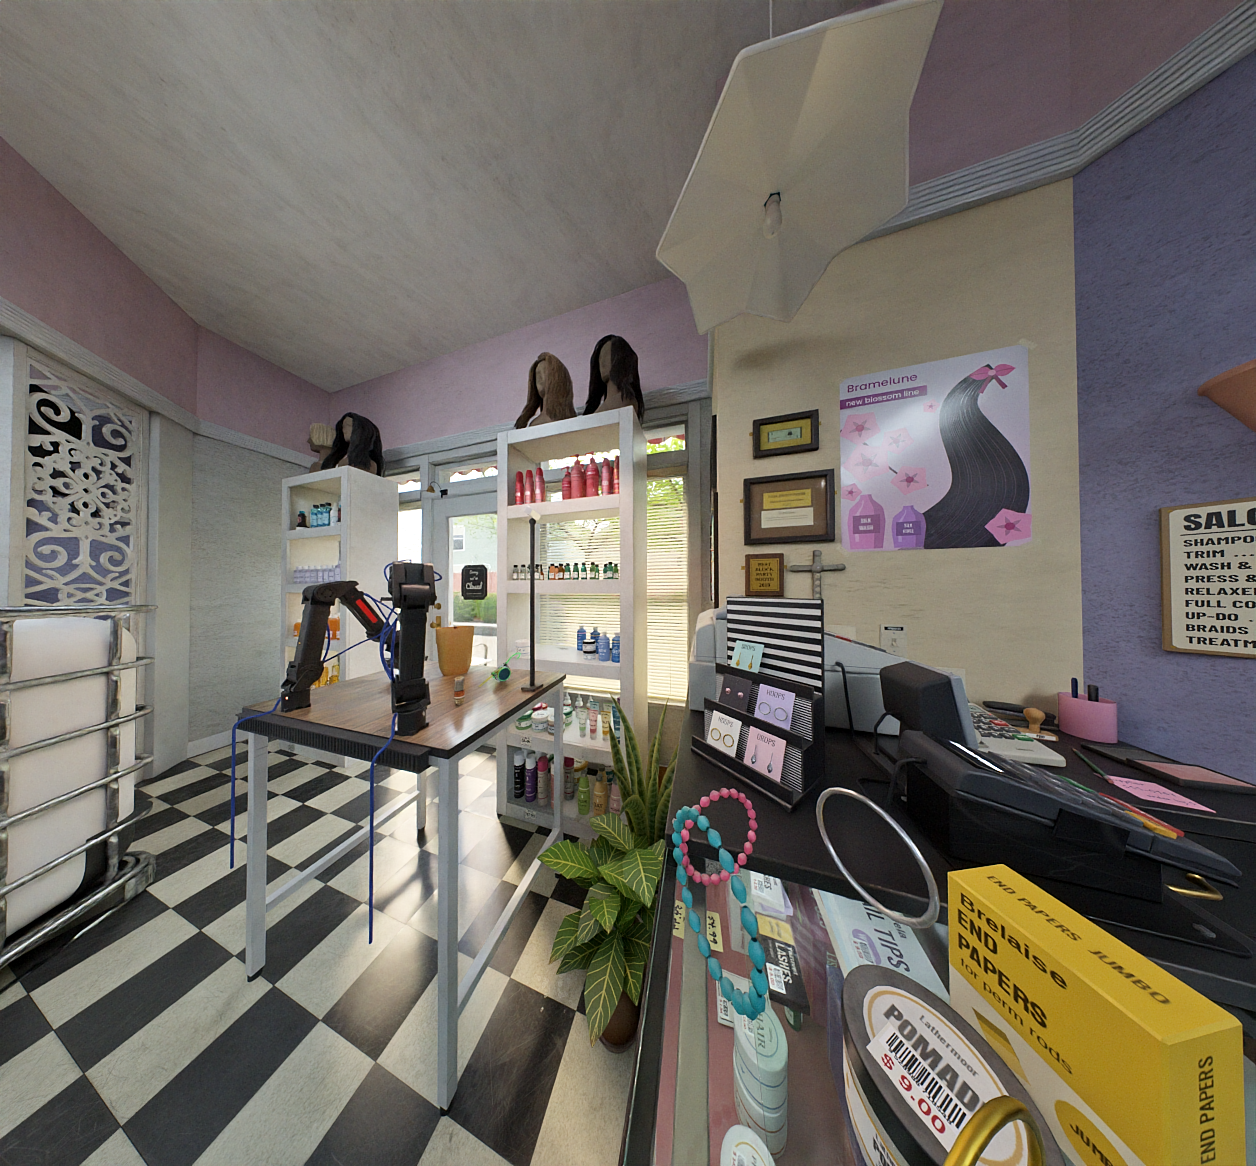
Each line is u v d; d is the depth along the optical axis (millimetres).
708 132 569
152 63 1050
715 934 768
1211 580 633
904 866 257
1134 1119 117
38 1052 733
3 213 1225
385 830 1406
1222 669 628
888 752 423
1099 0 755
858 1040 138
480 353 2233
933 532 872
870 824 303
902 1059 132
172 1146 609
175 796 1642
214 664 2137
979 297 846
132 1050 736
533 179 1349
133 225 1516
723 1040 588
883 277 919
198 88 1103
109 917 1035
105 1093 673
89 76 1076
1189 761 657
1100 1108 124
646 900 652
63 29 986
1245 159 611
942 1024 143
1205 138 645
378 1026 775
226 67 1058
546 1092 673
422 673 731
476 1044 744
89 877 1009
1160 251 687
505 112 1160
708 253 796
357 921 1021
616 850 893
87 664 1001
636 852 812
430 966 898
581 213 1472
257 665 2344
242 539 2271
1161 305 686
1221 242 630
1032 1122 83
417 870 1206
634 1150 139
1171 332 676
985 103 847
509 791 1576
